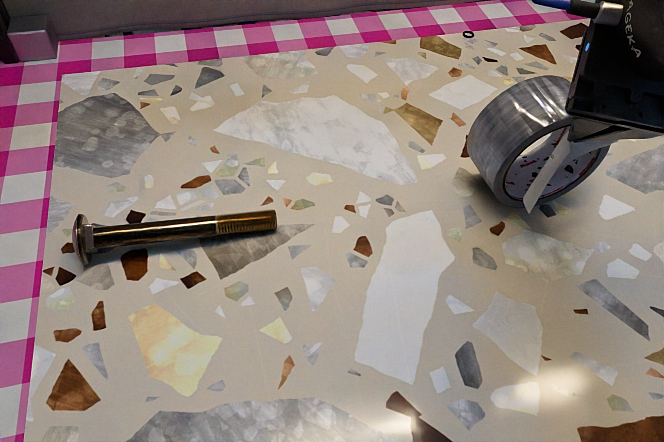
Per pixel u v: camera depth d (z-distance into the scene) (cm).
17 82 60.3
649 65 28.2
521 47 68.8
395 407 38.3
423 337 41.9
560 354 41.4
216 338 41.2
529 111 44.3
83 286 43.7
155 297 43.3
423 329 42.3
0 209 48.6
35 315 42.0
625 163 55.6
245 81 62.0
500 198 48.7
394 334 42.0
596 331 42.9
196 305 42.9
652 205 51.9
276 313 42.8
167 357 40.0
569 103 31.6
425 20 72.3
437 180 53.0
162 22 67.9
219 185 51.4
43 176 51.4
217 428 36.9
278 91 61.1
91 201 49.5
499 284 45.4
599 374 40.5
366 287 44.6
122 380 38.8
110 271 44.7
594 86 29.8
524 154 53.7
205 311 42.6
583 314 43.8
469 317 43.2
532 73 65.2
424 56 66.7
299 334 41.7
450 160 54.9
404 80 63.4
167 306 42.8
